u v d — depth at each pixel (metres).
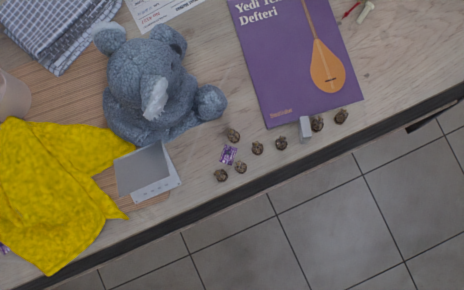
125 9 0.811
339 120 0.733
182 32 0.796
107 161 0.754
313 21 0.775
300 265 1.642
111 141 0.753
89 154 0.747
